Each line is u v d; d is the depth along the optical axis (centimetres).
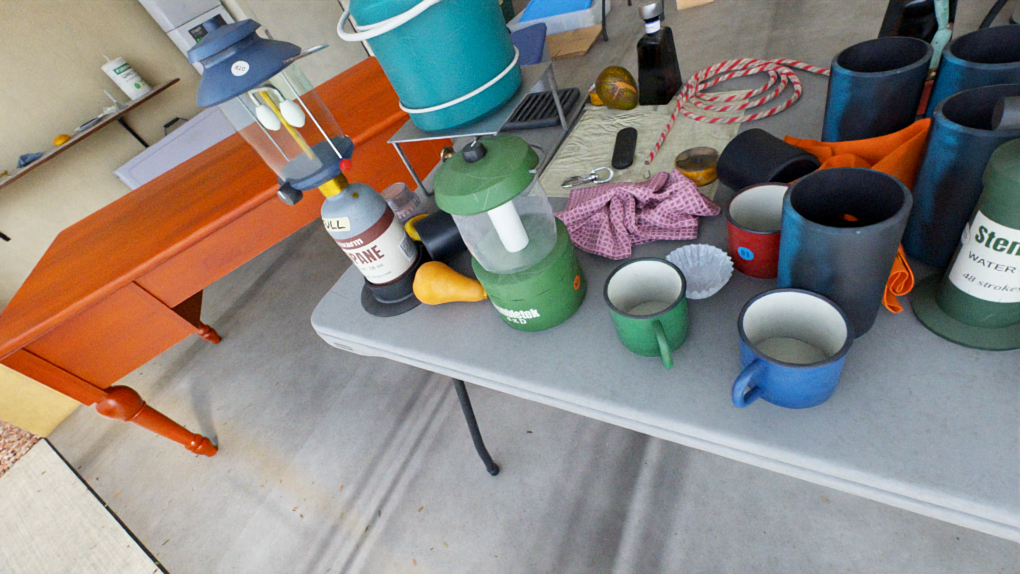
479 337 62.1
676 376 48.1
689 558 96.8
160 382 216.6
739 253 51.9
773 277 51.7
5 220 218.8
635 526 104.6
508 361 57.4
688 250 56.7
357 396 164.4
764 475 102.5
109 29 244.2
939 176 40.9
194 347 227.8
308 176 57.4
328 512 135.5
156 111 265.1
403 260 70.7
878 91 47.7
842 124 52.4
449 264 76.2
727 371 46.5
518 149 46.9
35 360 125.0
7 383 206.2
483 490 123.3
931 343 41.6
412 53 67.5
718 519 99.8
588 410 51.0
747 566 92.5
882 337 43.4
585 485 114.8
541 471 121.3
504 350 58.9
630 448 117.2
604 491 112.2
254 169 144.7
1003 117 29.7
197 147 275.7
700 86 83.9
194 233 124.5
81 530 166.7
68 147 215.1
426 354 63.5
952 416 37.2
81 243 156.0
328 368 180.7
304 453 154.6
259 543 136.5
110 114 239.4
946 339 41.2
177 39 262.0
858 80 48.1
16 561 167.4
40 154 215.8
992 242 34.7
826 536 91.4
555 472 119.8
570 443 123.8
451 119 75.0
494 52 71.4
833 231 35.4
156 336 138.0
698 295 52.3
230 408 184.9
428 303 67.6
